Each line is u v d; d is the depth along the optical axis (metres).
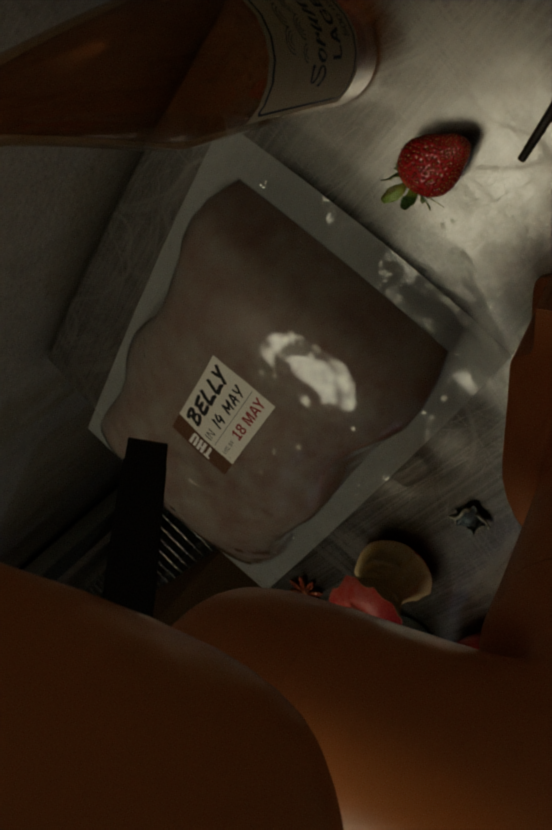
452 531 0.448
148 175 0.433
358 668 0.168
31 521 1.168
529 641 0.188
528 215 0.319
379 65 0.318
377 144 0.343
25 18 0.241
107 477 1.515
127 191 0.449
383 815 0.142
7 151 0.315
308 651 0.174
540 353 0.275
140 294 0.491
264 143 0.378
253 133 0.378
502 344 0.364
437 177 0.306
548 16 0.260
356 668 0.168
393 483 0.455
